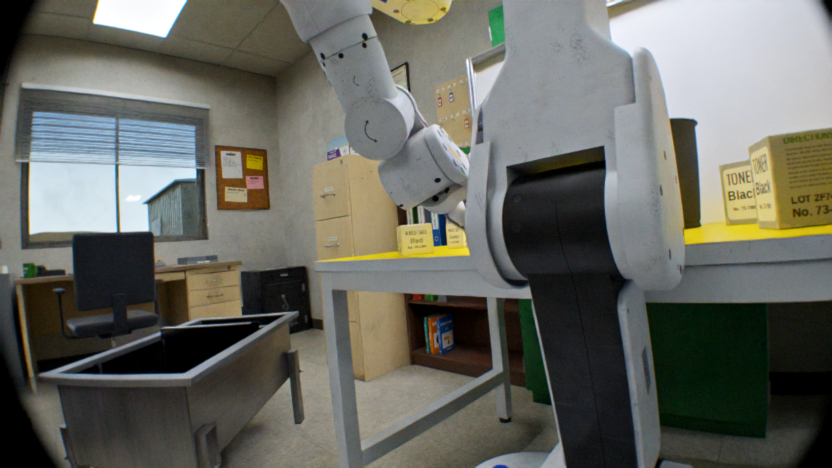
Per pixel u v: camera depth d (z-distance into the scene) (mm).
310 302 3814
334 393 1023
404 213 2507
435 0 614
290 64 3957
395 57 2912
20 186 2516
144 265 2159
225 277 2964
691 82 1139
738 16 1033
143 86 3243
